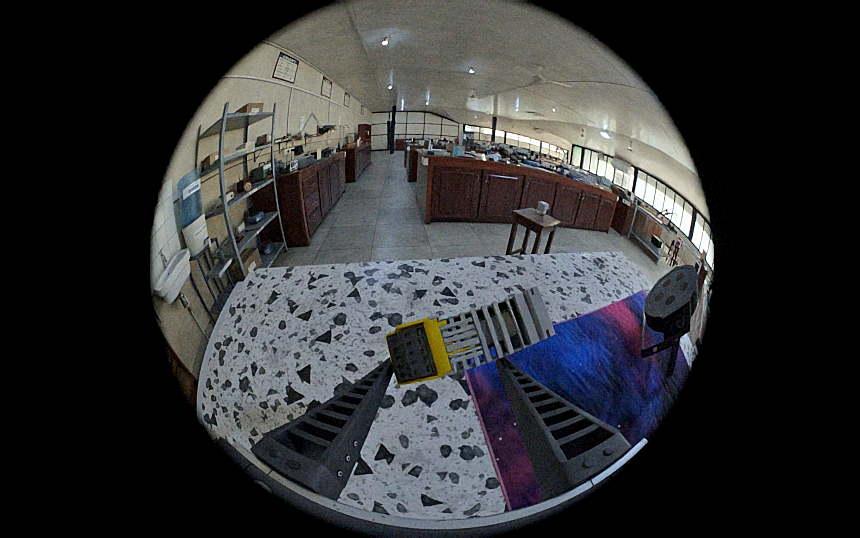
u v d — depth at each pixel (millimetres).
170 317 381
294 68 1514
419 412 221
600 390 213
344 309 361
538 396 71
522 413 66
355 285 417
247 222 1643
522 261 527
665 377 151
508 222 3064
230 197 1078
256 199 1775
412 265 486
